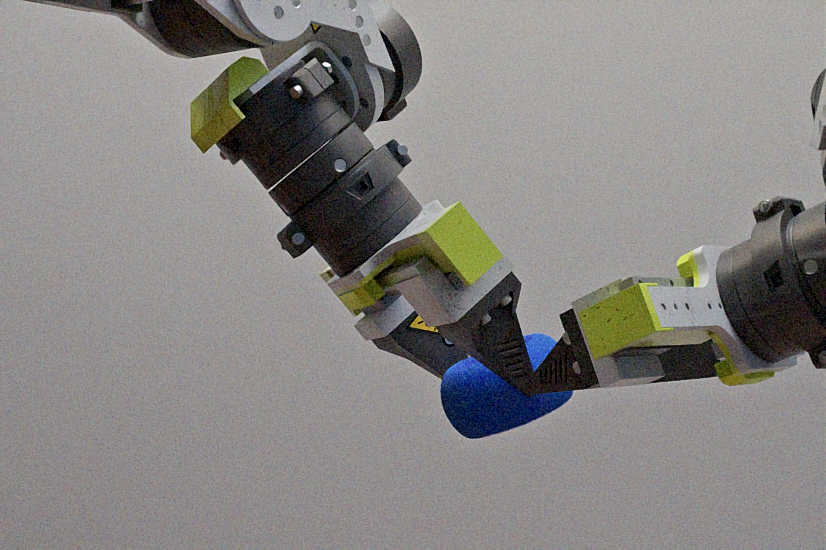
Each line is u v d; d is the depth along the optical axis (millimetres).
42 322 1026
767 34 858
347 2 670
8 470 1032
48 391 1022
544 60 905
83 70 1022
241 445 969
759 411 853
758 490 851
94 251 1013
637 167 883
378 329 727
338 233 666
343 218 658
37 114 1034
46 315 1025
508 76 913
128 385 1000
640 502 875
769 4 859
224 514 971
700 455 864
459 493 915
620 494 879
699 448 864
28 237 1033
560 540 891
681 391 869
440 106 928
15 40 1042
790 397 847
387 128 940
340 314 947
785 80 854
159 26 650
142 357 997
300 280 958
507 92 913
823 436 839
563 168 899
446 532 917
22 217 1035
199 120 666
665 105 878
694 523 863
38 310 1028
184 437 984
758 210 605
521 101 910
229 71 649
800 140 850
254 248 970
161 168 997
